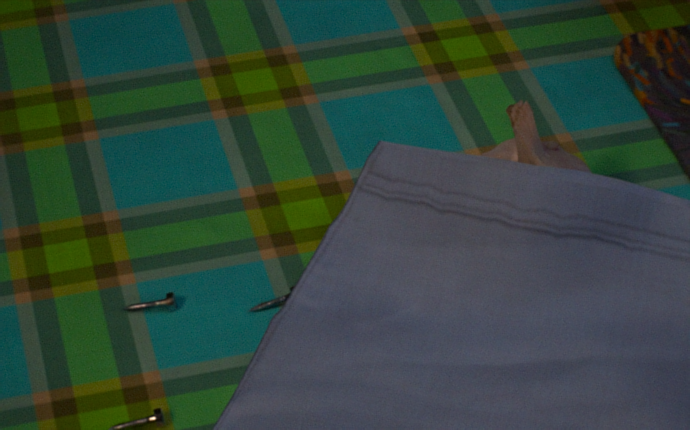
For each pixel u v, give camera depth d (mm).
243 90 822
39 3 882
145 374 681
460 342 687
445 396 658
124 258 733
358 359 675
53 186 770
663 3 874
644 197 708
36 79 832
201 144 791
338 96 817
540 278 699
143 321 703
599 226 701
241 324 701
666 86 814
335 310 699
